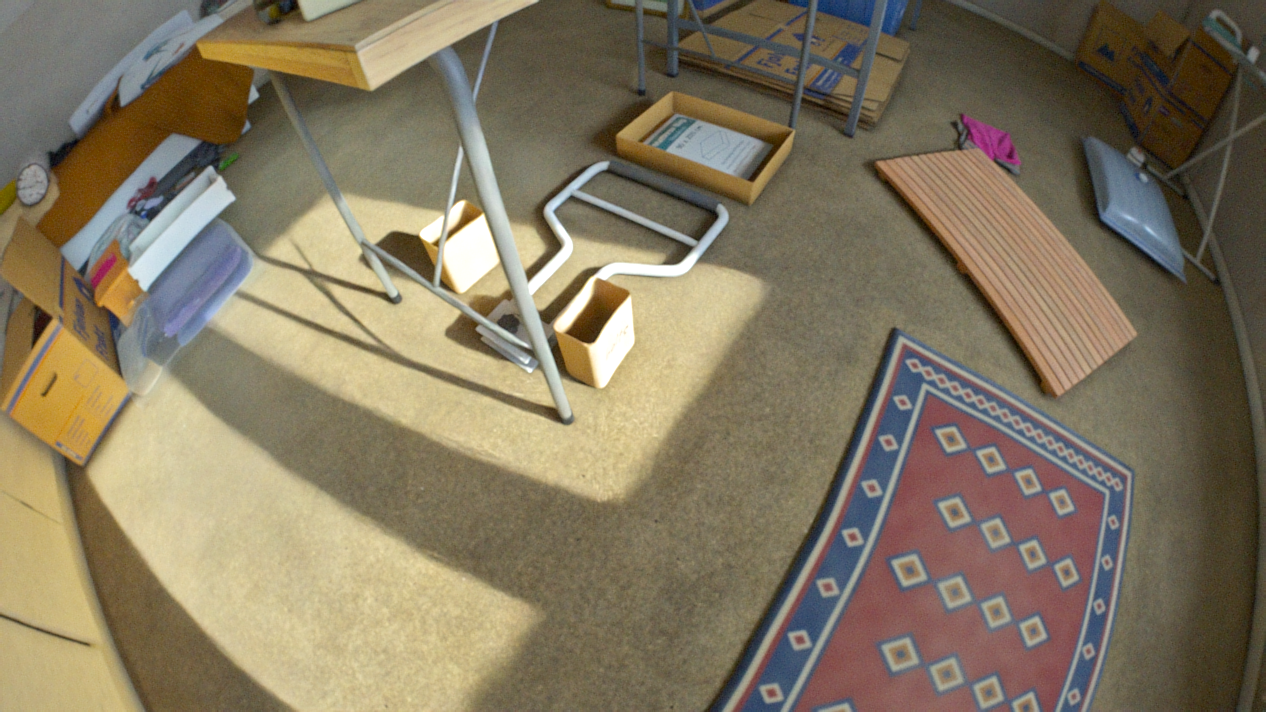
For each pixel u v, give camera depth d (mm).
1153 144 1518
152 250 947
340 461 825
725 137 1295
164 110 1224
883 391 880
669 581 714
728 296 1023
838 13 1873
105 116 1208
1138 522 660
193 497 756
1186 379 839
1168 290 1028
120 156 1119
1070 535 674
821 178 1247
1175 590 545
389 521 764
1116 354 903
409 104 1587
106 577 599
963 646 600
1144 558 611
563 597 701
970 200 1164
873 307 1000
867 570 697
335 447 842
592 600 698
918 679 582
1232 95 938
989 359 916
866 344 948
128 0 1123
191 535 706
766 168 1157
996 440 805
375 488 798
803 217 1158
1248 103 813
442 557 733
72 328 681
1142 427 782
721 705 593
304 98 1784
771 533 750
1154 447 748
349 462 825
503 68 1691
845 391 891
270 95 1901
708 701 603
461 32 287
